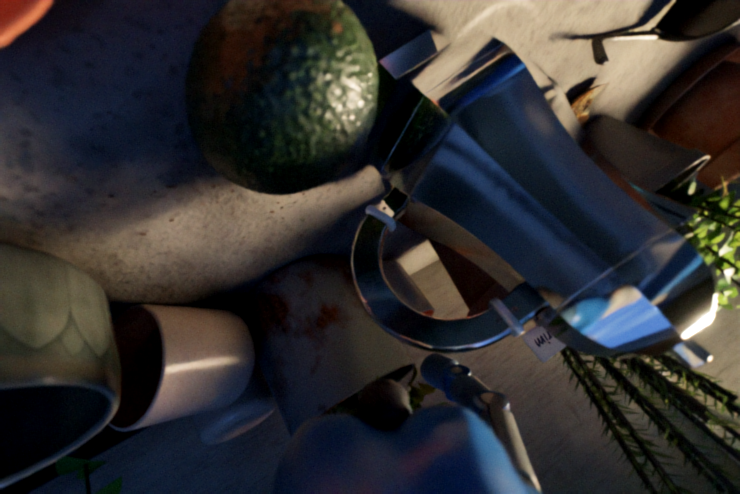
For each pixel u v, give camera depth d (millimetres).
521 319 155
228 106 101
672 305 123
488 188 154
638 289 123
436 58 168
